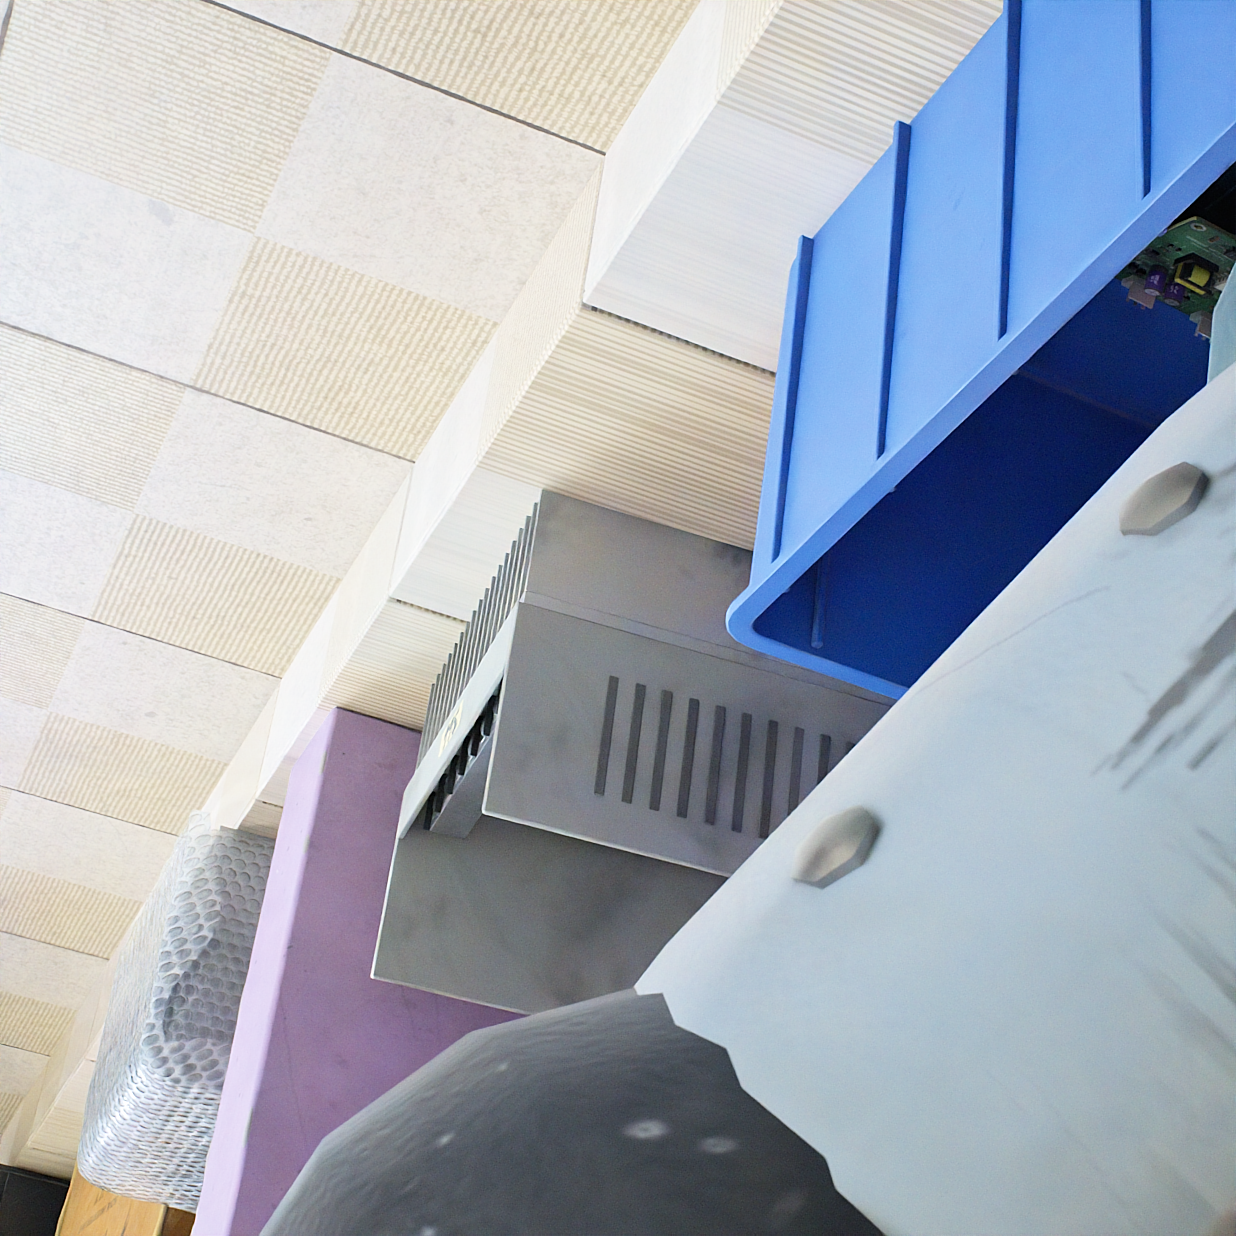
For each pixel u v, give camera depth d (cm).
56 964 213.8
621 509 122.5
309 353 130.1
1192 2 74.2
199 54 110.8
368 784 142.6
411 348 128.6
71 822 186.9
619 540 121.7
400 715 144.6
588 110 111.2
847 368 92.4
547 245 120.0
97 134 116.5
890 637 97.4
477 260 121.6
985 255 83.1
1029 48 85.9
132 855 191.0
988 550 102.2
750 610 92.7
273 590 152.4
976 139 87.8
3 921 206.4
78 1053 211.7
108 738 173.4
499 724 113.4
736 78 94.8
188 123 115.0
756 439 115.9
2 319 130.5
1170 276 93.2
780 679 120.5
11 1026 229.5
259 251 122.9
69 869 194.9
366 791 142.3
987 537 102.5
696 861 113.4
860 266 95.0
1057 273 76.9
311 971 135.2
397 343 128.4
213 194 119.4
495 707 121.6
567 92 110.3
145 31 109.9
